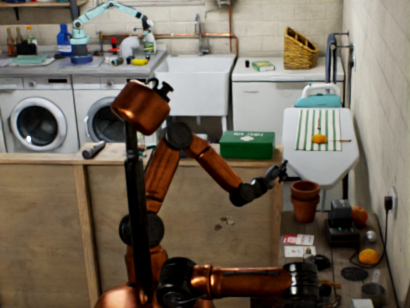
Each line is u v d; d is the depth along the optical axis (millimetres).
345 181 4628
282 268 1719
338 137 3386
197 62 5317
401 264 2098
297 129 3524
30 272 3227
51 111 5095
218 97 4914
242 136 2884
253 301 1980
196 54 5421
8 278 3257
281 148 2941
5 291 3289
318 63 5011
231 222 2982
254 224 2972
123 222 2066
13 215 3118
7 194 3080
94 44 5502
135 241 1859
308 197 2634
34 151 5293
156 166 2092
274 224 2910
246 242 3011
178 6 5302
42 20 5483
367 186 3155
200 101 4946
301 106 3938
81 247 3135
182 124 2135
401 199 2113
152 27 5385
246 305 3137
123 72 4891
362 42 3490
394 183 2271
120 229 2067
